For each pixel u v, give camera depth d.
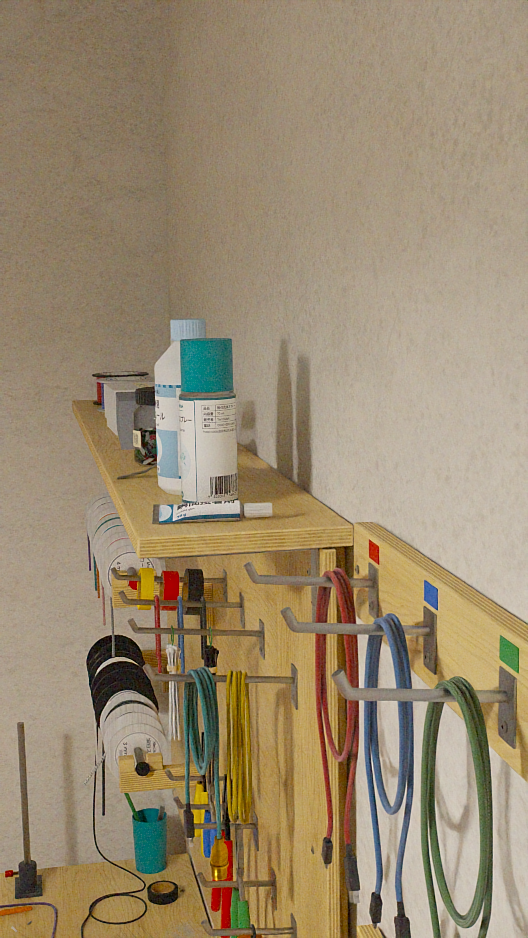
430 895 0.707
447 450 0.814
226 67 1.556
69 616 2.303
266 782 1.352
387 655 0.974
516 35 0.672
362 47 0.962
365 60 0.956
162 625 2.339
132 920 2.090
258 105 1.370
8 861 2.350
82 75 2.168
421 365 0.858
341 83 1.027
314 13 1.105
